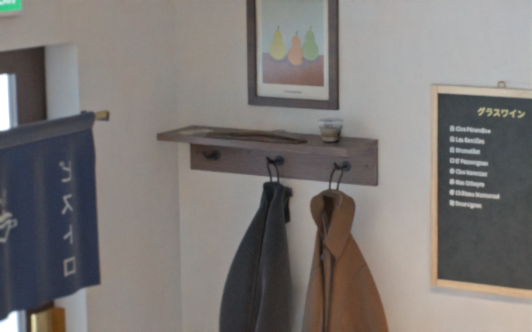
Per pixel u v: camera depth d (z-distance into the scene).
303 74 4.554
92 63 4.403
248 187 4.719
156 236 4.753
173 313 4.868
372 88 4.459
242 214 4.744
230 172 4.717
